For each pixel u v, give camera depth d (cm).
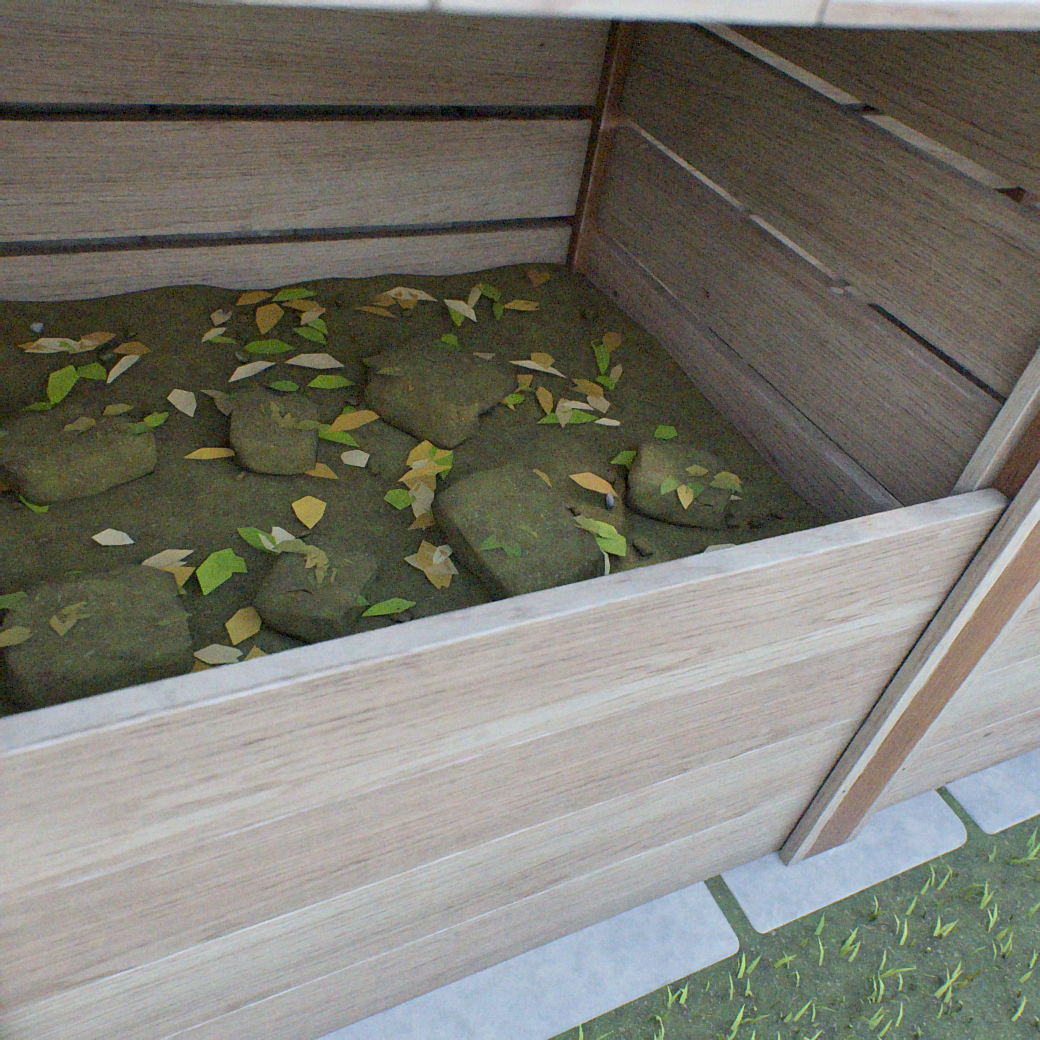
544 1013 85.0
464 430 85.2
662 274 105.5
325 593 66.2
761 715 74.7
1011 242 67.0
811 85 118.7
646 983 88.3
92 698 44.6
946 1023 90.0
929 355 76.7
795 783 88.7
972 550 70.2
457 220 110.1
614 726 65.3
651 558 80.1
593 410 96.1
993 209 67.8
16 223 90.5
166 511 76.0
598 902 87.9
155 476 78.5
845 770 88.0
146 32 84.5
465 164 105.8
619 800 74.2
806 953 93.1
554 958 88.8
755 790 85.5
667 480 81.8
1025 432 66.6
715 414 99.7
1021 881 102.9
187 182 94.6
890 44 73.1
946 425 74.9
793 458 91.5
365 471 84.2
